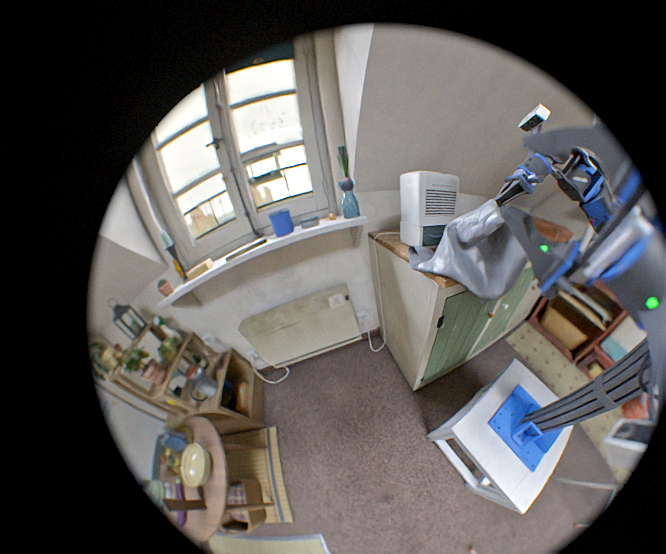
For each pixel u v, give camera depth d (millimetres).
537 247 90
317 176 516
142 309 312
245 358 907
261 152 342
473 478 434
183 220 322
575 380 699
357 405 899
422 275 427
